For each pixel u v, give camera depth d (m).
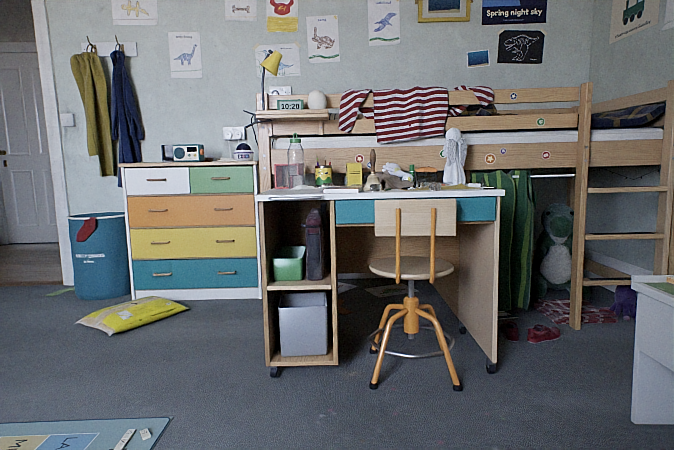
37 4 2.989
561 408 1.515
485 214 1.625
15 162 4.969
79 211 3.187
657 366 1.400
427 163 2.145
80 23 3.024
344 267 2.153
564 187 3.146
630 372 1.760
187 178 2.688
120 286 2.904
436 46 3.028
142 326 2.367
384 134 2.117
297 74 3.055
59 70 3.064
